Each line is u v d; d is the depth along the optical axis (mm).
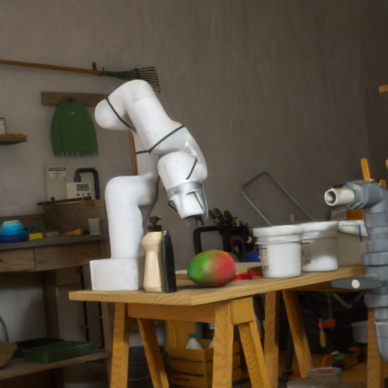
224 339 1752
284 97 5367
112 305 3656
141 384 3921
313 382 2199
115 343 2038
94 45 4410
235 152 5033
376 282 1638
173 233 4657
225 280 1796
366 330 4442
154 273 1800
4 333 3926
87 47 4380
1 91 4026
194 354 4039
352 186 1682
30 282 4043
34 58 4162
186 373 4218
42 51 4195
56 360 3506
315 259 1992
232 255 4548
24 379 3974
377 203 1714
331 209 5573
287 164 5331
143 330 2089
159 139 1862
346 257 2094
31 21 4169
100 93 4412
